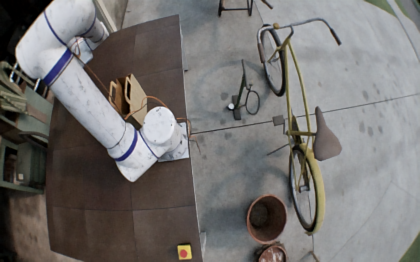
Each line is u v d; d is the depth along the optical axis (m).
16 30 1.676
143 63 1.214
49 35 0.311
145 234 0.873
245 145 1.724
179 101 1.107
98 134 0.563
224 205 1.562
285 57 1.227
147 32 1.312
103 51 1.288
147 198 0.936
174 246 0.851
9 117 1.008
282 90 1.488
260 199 1.368
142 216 0.905
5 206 1.470
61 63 0.379
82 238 0.849
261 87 1.910
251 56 2.042
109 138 0.596
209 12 2.307
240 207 1.549
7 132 1.005
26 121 1.140
